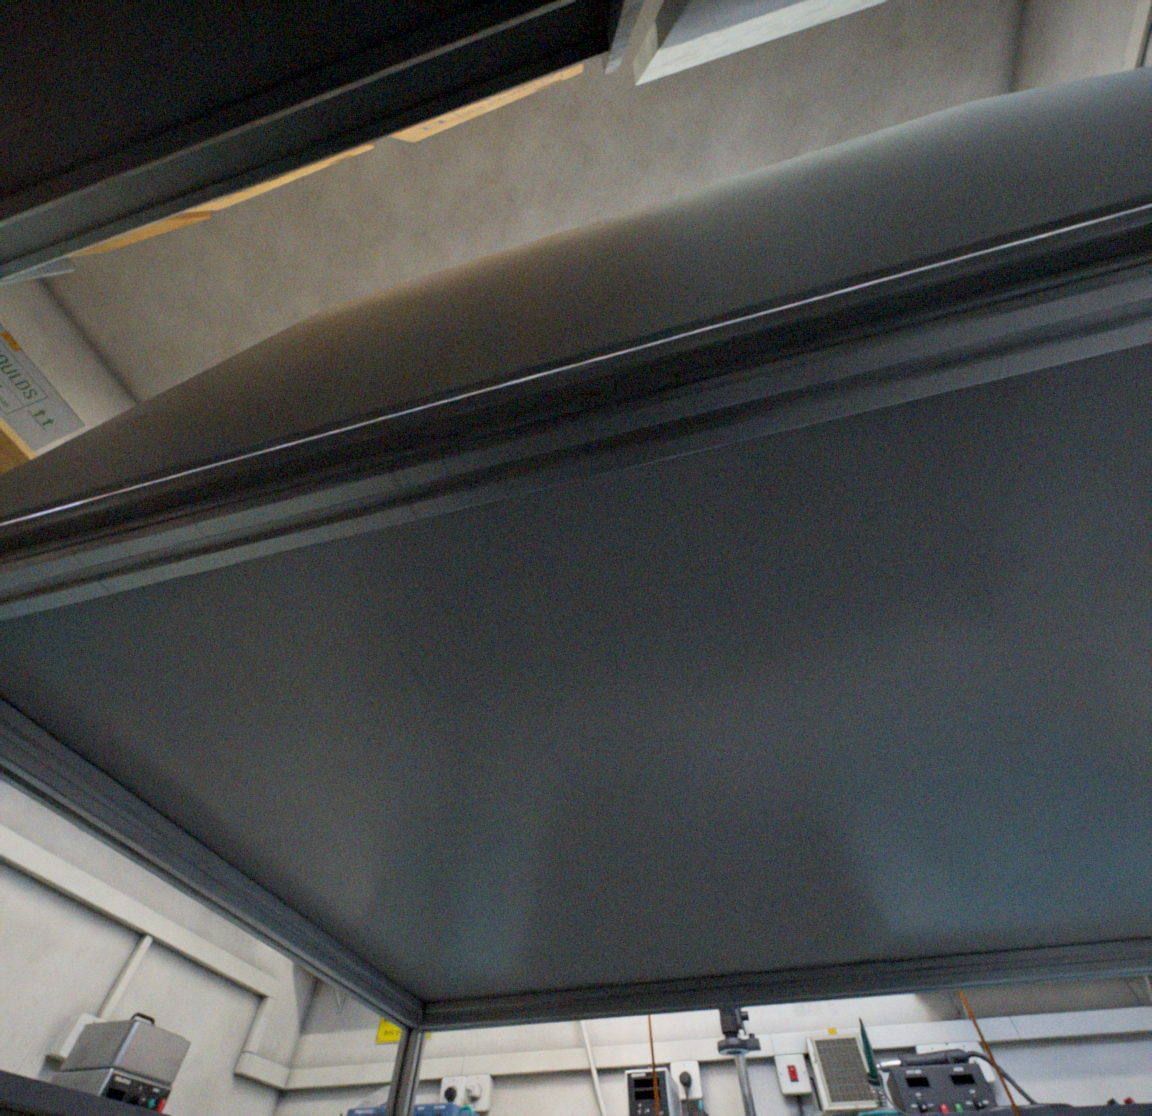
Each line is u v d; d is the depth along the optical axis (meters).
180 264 1.684
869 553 0.340
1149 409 0.285
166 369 1.876
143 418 0.539
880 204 0.406
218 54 0.517
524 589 0.358
